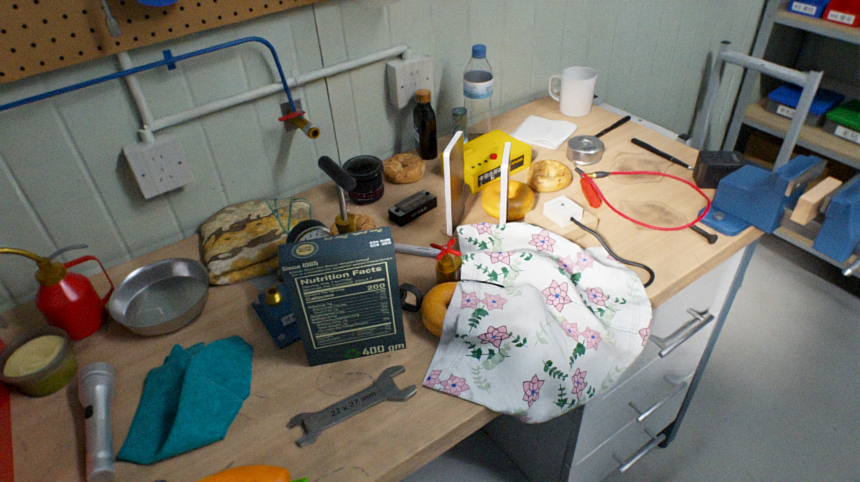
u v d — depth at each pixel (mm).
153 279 894
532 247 900
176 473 649
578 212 913
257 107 979
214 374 726
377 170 1010
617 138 1185
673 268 866
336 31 991
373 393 713
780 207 860
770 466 1472
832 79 2033
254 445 672
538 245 894
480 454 1378
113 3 755
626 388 1070
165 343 809
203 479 602
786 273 2031
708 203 958
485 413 703
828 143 1777
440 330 763
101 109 837
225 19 851
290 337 794
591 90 1231
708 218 935
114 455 671
